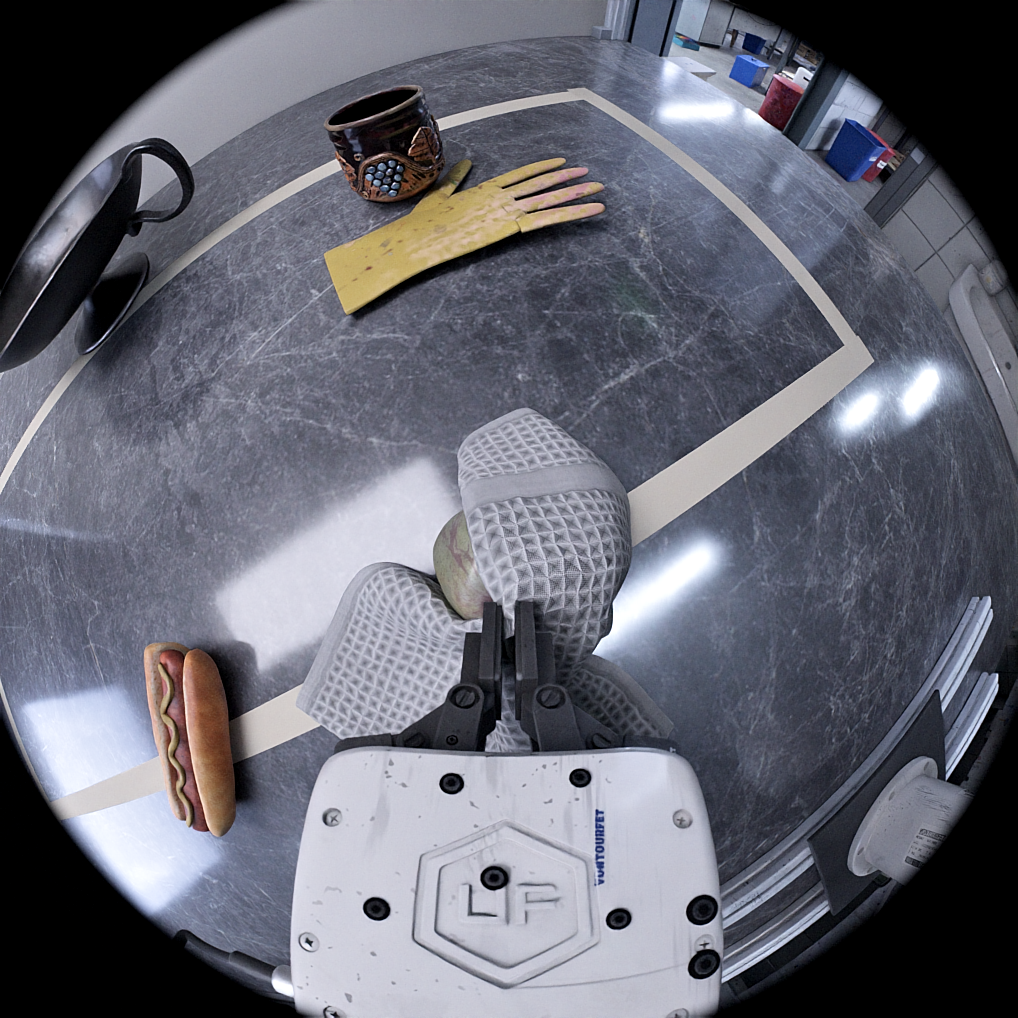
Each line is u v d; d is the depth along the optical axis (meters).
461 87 0.343
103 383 0.273
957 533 0.252
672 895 0.055
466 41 0.364
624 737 0.116
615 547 0.191
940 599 0.241
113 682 0.226
